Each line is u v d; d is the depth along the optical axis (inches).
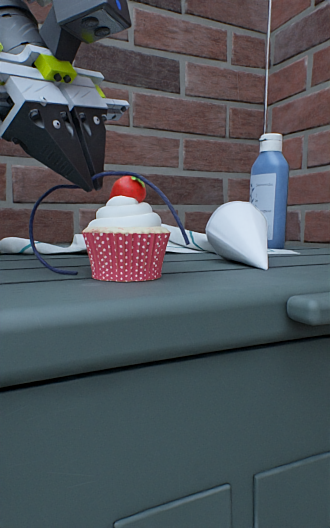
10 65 12.09
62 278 13.31
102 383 10.13
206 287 11.62
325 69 32.61
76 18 12.28
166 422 11.00
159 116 34.03
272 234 25.64
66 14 12.30
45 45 13.37
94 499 10.28
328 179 32.56
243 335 11.30
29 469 9.54
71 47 13.44
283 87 36.45
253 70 37.81
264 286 11.99
